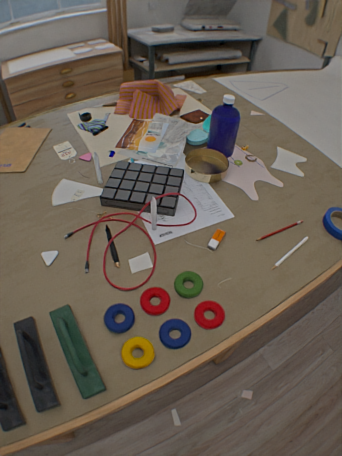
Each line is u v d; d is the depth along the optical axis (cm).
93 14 211.8
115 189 76.3
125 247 68.9
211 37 227.0
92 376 47.7
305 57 221.7
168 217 75.4
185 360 52.6
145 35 219.7
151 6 229.7
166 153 92.9
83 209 76.1
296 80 151.2
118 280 63.2
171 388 126.9
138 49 264.7
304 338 143.9
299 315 152.7
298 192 84.5
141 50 267.2
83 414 45.0
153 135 99.6
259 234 73.2
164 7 239.1
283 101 127.5
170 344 53.2
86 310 58.2
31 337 51.2
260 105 121.7
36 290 60.2
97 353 52.6
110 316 56.2
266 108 120.2
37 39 205.4
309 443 108.1
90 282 62.4
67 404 45.7
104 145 95.2
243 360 136.5
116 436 110.7
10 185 81.7
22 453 99.7
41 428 42.2
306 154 98.6
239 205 79.5
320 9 177.4
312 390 125.4
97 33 230.3
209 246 69.2
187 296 60.3
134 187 77.6
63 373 49.4
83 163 88.8
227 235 72.5
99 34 232.1
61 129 102.2
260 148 98.4
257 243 71.3
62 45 219.4
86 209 76.2
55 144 95.7
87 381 47.0
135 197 74.6
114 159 90.2
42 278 62.3
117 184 77.5
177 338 54.3
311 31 199.5
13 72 176.6
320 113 123.5
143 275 64.3
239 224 75.0
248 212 77.9
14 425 40.1
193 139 94.4
